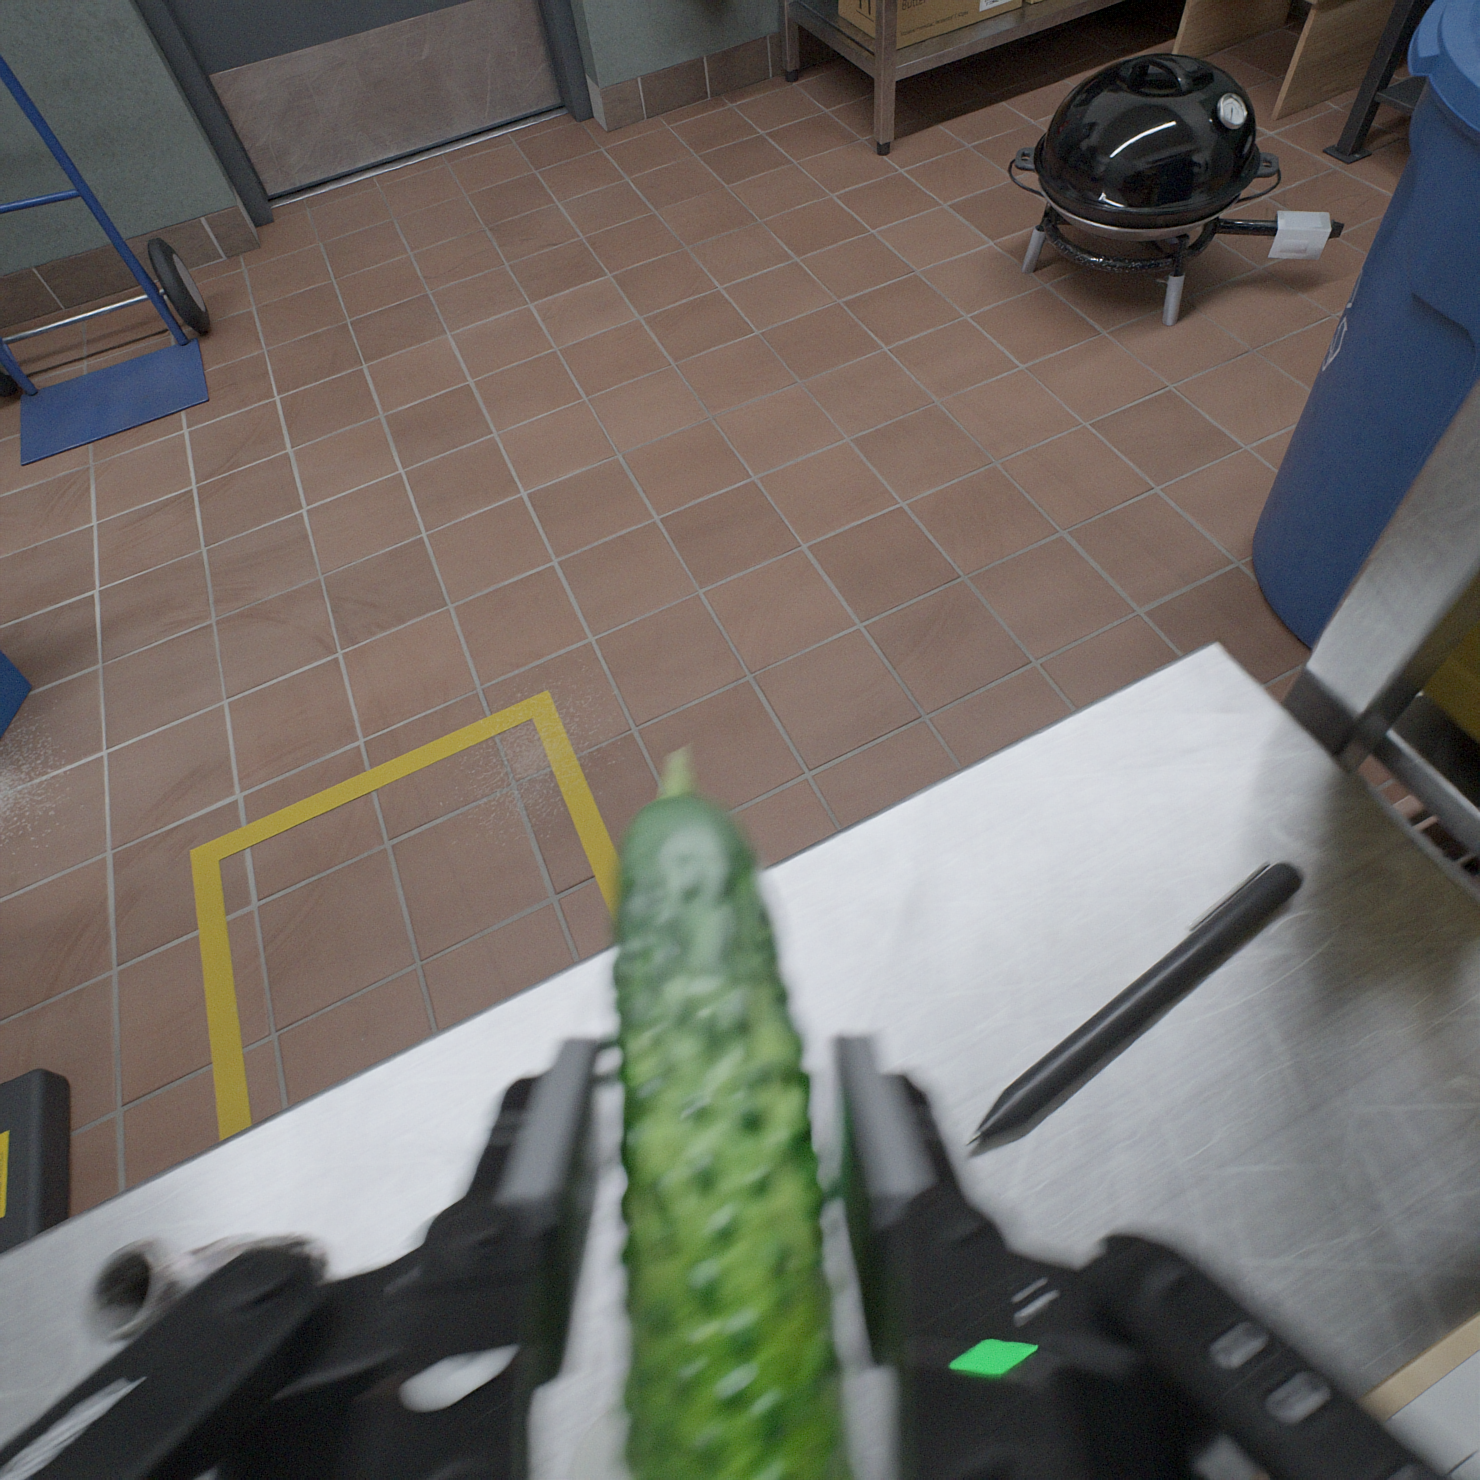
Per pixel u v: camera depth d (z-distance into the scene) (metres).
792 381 1.914
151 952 1.329
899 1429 0.065
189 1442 0.071
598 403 1.938
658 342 2.043
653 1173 0.118
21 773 1.535
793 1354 0.109
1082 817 0.327
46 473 1.994
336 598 1.693
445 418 1.964
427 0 2.440
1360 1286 0.244
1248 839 0.316
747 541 1.668
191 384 2.119
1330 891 0.304
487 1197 0.096
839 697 1.457
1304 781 0.326
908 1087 0.126
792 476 1.754
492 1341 0.078
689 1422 0.105
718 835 0.138
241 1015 1.260
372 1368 0.082
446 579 1.691
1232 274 1.976
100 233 2.292
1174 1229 0.255
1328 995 0.285
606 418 1.907
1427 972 0.286
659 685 1.506
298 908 1.343
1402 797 1.271
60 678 1.650
